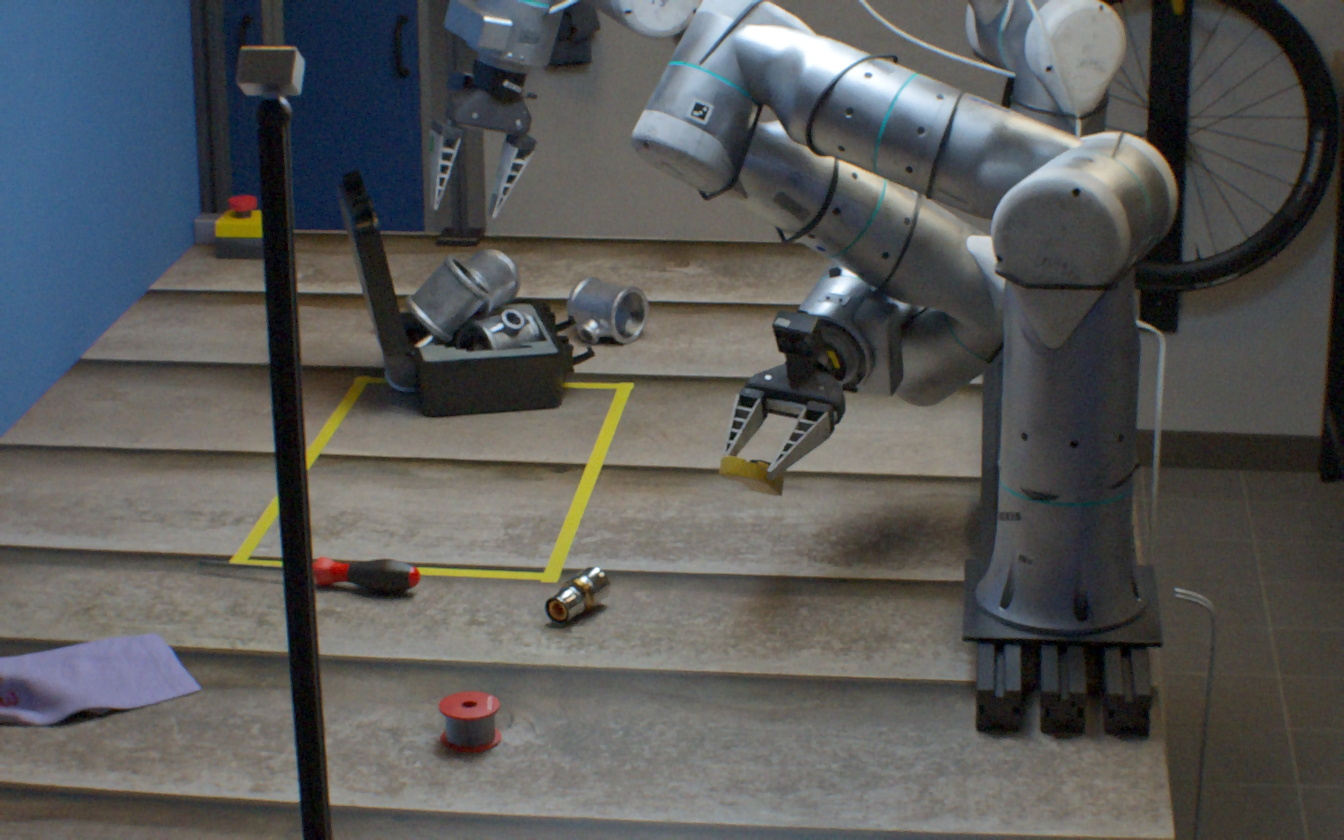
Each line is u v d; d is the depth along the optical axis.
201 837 2.168
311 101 4.977
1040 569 2.436
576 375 3.272
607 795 2.243
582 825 2.193
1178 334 5.445
